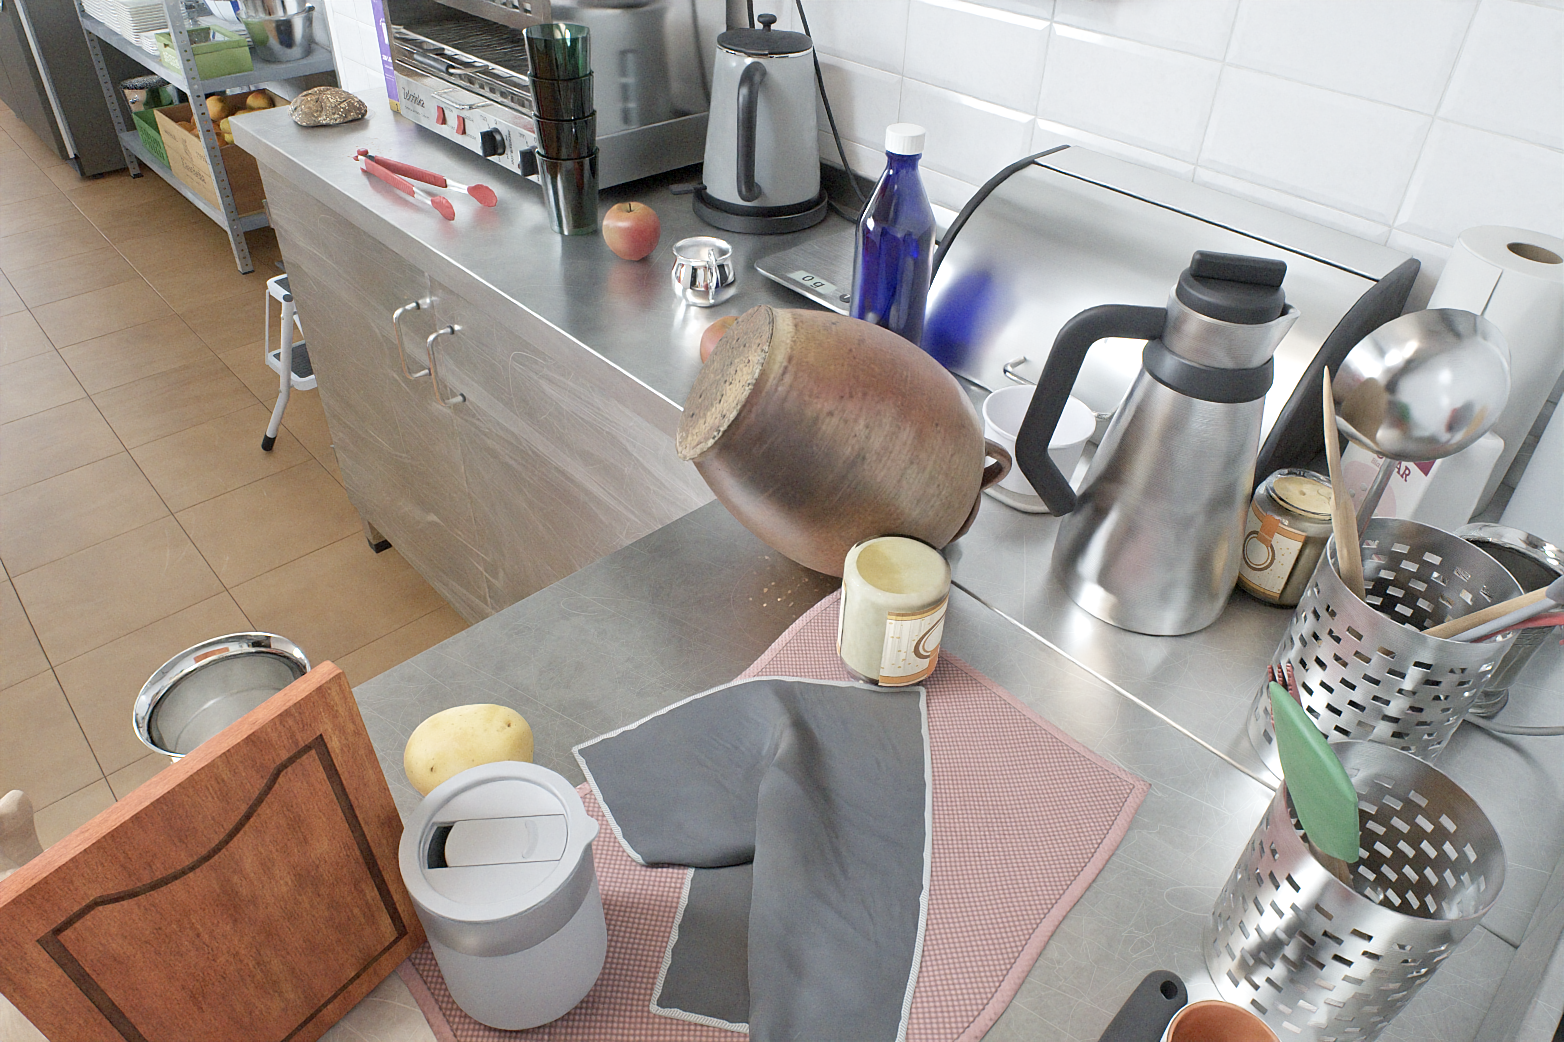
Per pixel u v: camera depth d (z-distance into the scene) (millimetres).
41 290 3098
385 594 2071
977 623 743
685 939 537
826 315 695
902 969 526
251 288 3144
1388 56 863
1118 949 544
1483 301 764
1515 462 897
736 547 802
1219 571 713
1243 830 607
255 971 433
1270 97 950
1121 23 1026
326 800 429
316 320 1743
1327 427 462
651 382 996
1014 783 628
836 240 1244
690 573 775
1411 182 894
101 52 3648
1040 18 1092
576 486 1238
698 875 568
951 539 771
